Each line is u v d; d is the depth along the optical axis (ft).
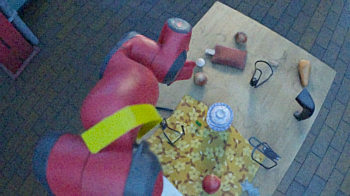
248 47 4.014
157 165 1.311
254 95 3.735
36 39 7.590
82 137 1.287
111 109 1.300
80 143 1.305
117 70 1.583
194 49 4.074
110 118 1.298
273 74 3.823
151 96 1.566
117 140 1.326
